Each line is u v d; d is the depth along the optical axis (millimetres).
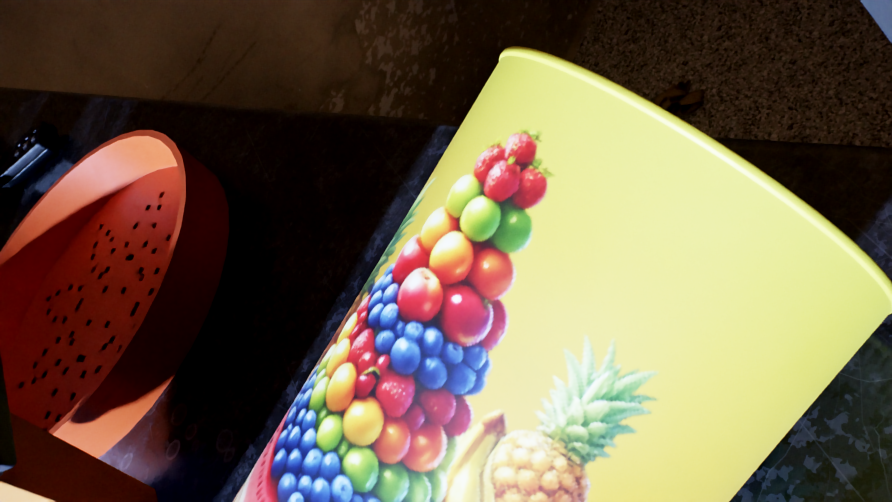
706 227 116
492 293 123
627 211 117
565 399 119
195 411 279
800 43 1314
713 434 123
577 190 120
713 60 1401
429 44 1346
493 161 131
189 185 310
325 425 135
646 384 118
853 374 161
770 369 122
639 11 1559
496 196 128
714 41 1419
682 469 124
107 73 1004
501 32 1458
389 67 1295
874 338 162
